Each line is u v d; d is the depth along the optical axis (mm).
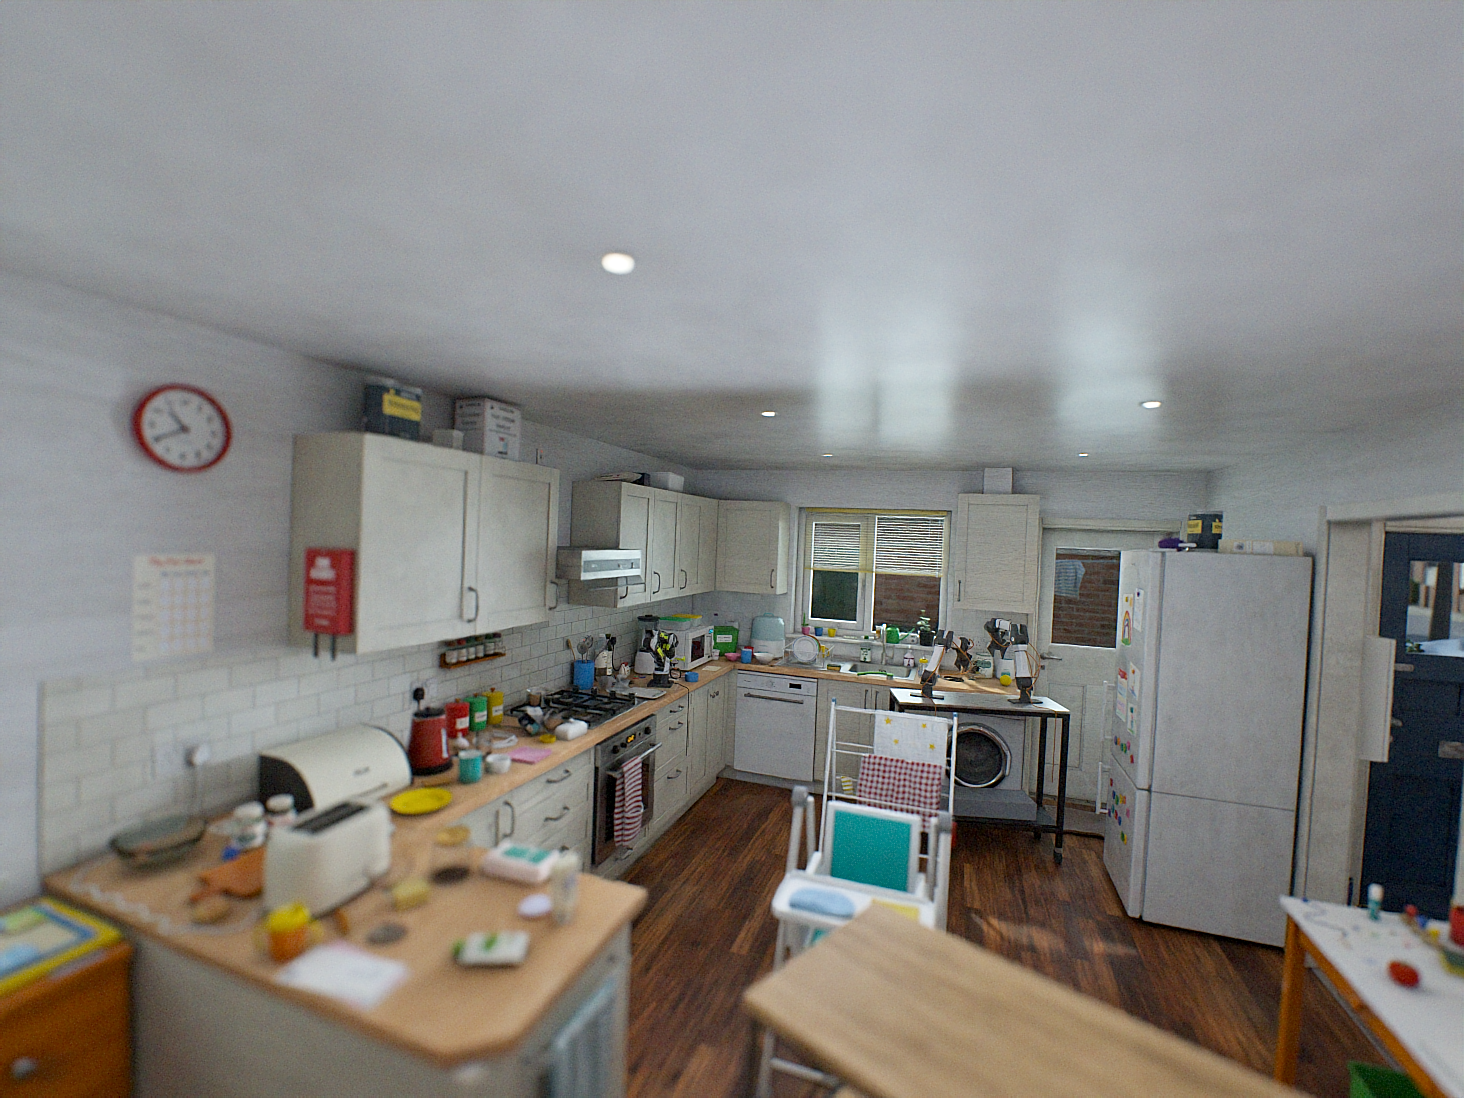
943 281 1349
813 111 826
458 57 751
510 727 2969
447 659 2804
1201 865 2985
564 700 3420
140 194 1093
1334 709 2756
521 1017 1198
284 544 2130
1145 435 2995
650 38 712
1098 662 4598
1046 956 2830
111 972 1362
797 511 5248
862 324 1642
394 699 2581
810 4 657
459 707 2778
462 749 2616
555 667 3634
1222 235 1090
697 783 4226
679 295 1495
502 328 1794
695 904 3147
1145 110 789
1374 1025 1592
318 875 1457
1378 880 3128
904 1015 1244
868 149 903
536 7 673
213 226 1211
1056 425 2857
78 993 1307
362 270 1410
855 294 1444
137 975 1419
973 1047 1167
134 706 1736
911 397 2439
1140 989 2623
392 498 2152
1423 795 3082
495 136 905
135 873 1602
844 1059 1131
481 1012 1205
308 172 1013
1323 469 2836
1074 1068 1123
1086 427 2870
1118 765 3446
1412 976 1596
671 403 2743
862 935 1500
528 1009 1220
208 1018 1332
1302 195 953
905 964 1399
